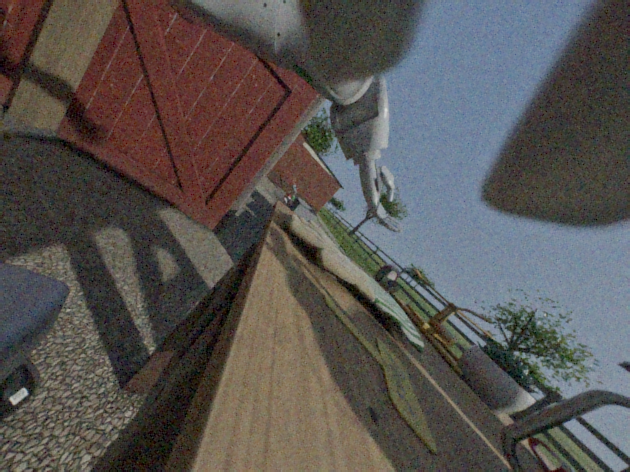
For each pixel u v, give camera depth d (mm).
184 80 905
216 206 1159
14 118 748
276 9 189
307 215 2474
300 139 6548
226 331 69
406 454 75
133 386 422
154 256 779
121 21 787
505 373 251
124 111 909
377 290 237
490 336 363
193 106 955
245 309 74
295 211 2418
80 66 767
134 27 785
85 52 751
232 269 191
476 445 130
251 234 1684
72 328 455
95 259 610
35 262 500
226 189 1128
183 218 1133
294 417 54
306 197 7499
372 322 179
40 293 250
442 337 359
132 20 776
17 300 231
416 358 191
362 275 228
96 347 459
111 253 662
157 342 555
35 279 257
